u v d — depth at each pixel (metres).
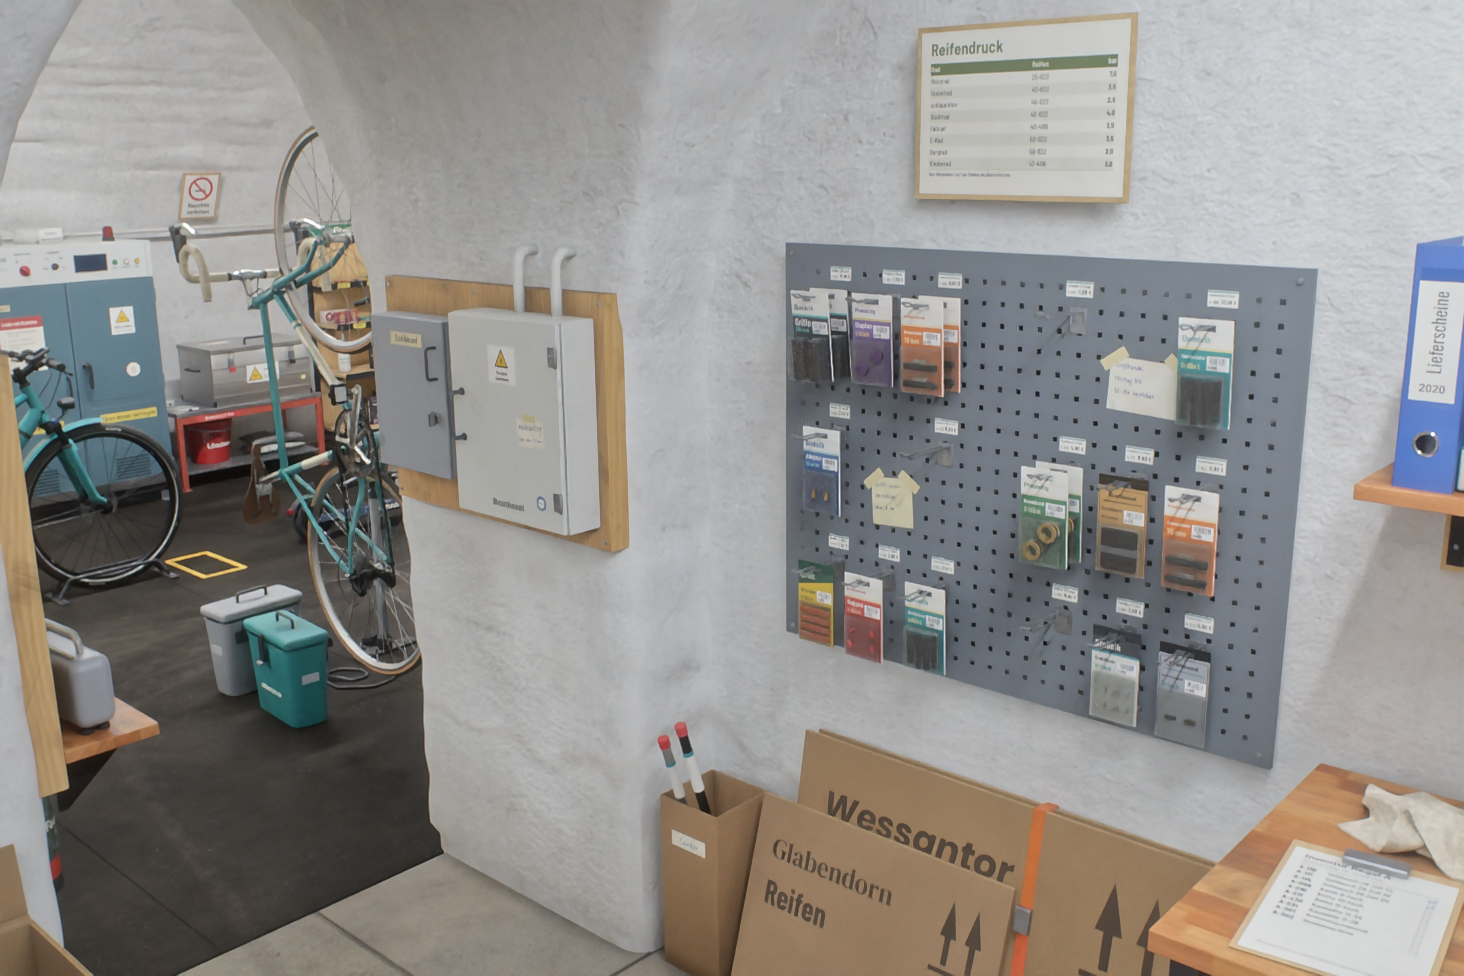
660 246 2.707
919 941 2.629
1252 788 2.257
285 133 7.834
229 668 4.551
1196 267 2.123
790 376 2.727
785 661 2.931
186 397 7.729
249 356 7.623
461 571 3.254
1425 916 1.681
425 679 3.462
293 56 3.267
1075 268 2.263
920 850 2.663
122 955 3.078
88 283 6.737
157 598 5.624
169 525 5.923
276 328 8.406
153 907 3.280
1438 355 1.691
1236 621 2.186
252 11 3.308
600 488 2.803
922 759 2.729
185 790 3.898
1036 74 2.243
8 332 6.482
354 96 3.075
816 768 2.834
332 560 6.142
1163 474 2.225
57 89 6.695
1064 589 2.390
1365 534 2.054
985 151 2.334
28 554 1.934
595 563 2.900
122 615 5.414
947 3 2.372
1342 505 2.072
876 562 2.716
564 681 3.068
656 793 3.023
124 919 3.226
